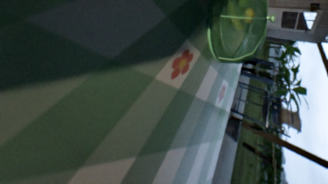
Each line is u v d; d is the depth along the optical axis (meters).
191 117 0.188
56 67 0.069
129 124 0.106
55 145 0.070
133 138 0.110
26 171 0.062
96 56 0.085
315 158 1.648
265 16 0.299
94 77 0.084
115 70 0.095
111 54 0.093
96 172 0.087
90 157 0.084
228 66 0.339
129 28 0.104
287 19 4.198
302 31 3.033
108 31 0.091
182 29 0.164
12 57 0.058
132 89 0.108
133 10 0.106
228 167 2.125
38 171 0.065
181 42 0.163
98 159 0.088
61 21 0.071
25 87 0.061
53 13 0.068
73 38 0.075
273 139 1.864
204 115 0.225
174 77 0.153
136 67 0.110
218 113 0.284
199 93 0.207
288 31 3.278
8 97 0.057
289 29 3.145
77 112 0.077
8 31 0.057
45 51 0.066
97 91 0.086
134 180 0.111
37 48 0.064
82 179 0.080
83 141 0.080
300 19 4.083
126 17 0.101
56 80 0.070
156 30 0.128
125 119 0.103
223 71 0.305
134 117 0.110
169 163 0.150
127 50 0.103
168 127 0.147
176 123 0.159
